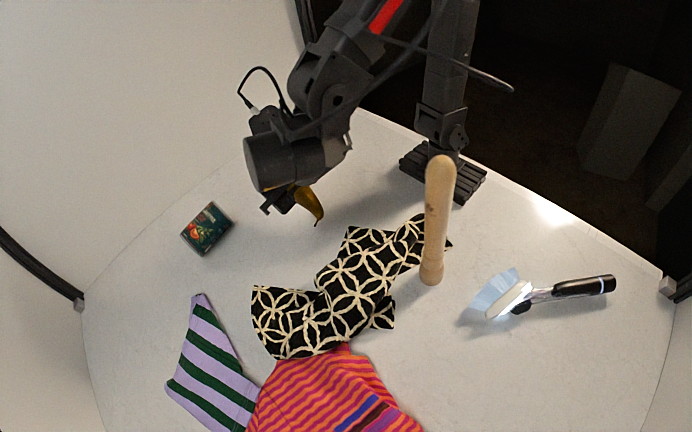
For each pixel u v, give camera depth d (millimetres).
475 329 349
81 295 314
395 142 630
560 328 336
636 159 1369
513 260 419
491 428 253
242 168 596
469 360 320
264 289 363
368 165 580
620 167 1467
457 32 299
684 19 1278
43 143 177
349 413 255
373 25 221
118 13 221
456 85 362
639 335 302
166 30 330
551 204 497
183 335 322
